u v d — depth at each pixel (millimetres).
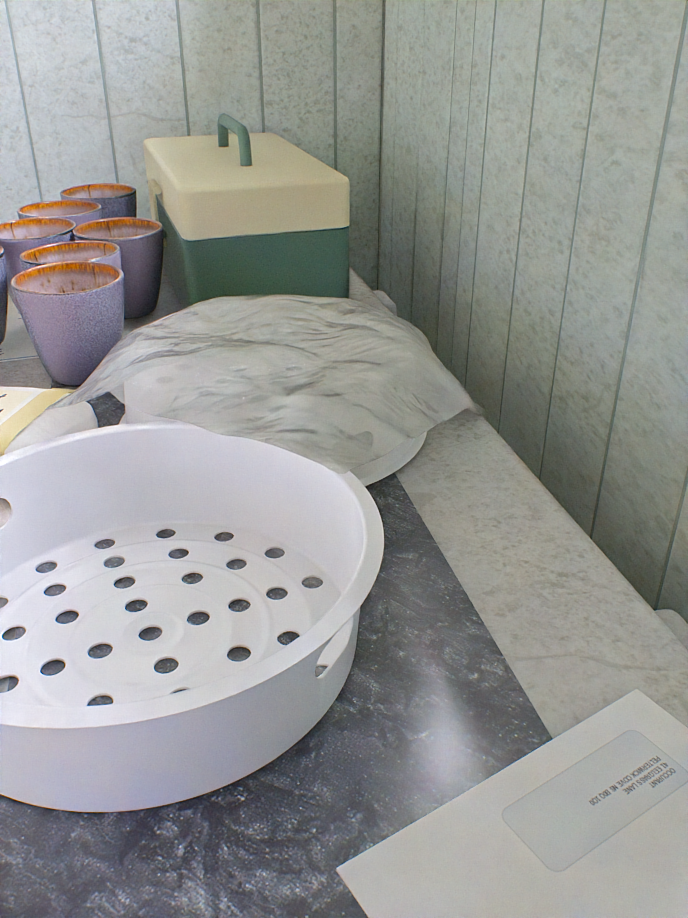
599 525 664
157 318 819
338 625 324
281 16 1004
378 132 1099
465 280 877
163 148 898
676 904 290
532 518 509
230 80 1024
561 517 510
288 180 747
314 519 453
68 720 282
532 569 464
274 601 432
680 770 340
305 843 312
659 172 534
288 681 323
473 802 327
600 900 292
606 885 297
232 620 418
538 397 742
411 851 308
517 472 558
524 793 331
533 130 691
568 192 648
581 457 679
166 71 1002
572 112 627
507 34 716
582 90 610
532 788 333
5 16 935
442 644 407
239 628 413
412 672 391
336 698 376
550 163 670
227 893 295
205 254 749
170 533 490
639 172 554
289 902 292
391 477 547
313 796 330
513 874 300
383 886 296
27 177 1021
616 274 596
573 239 651
